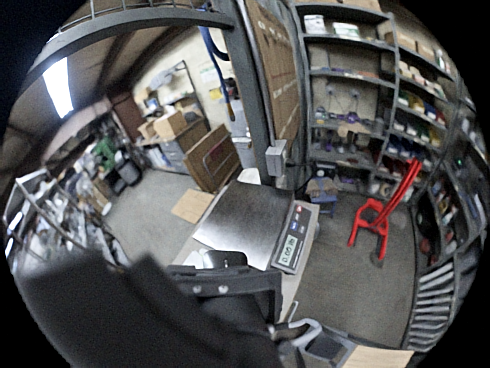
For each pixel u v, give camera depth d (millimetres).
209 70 1503
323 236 1295
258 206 522
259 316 74
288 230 459
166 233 1801
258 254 400
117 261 1433
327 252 1172
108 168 2633
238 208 537
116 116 2205
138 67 1625
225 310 71
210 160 1901
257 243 426
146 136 2354
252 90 335
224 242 453
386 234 957
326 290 932
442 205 396
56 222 496
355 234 1181
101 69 921
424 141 515
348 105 1137
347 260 1043
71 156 4001
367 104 985
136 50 1094
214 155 1796
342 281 930
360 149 1302
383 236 991
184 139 1991
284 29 402
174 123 1740
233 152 2322
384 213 861
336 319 707
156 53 1376
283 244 430
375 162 1181
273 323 91
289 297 355
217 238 469
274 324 85
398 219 1041
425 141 507
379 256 894
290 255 412
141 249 1685
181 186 2457
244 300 87
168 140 1851
